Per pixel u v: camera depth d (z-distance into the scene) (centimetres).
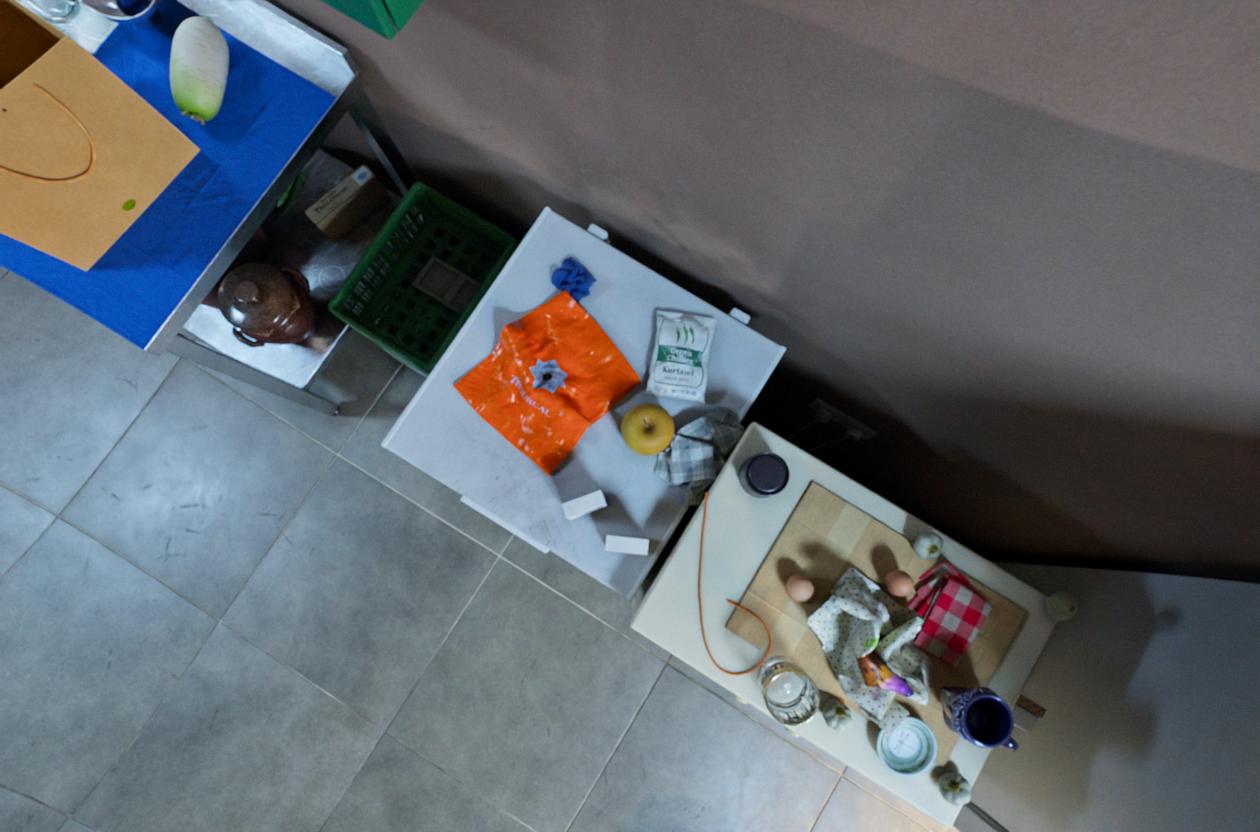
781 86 79.4
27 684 203.9
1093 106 60.0
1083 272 78.8
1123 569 157.5
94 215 126.9
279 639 206.0
